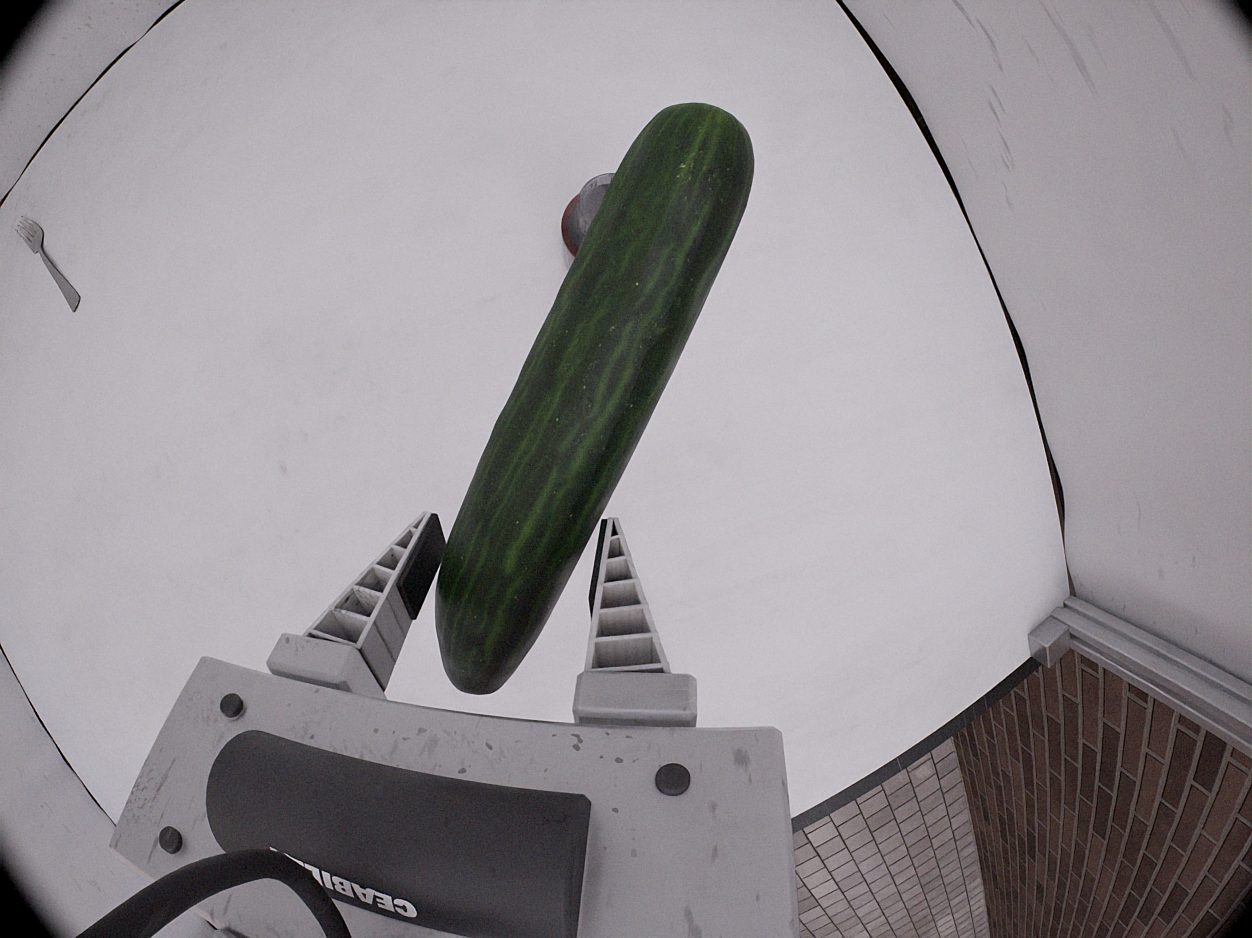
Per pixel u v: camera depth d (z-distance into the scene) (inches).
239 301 14.35
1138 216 9.51
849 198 16.12
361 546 16.01
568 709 17.58
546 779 3.37
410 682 16.83
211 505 15.16
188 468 14.86
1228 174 5.81
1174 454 11.71
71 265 12.72
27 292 12.31
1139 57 6.44
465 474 16.08
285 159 13.80
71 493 14.10
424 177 14.59
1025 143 12.23
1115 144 8.96
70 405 13.63
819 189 15.97
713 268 5.08
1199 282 8.42
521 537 5.44
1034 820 41.17
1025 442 18.22
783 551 17.57
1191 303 9.05
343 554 15.97
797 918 2.48
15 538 13.67
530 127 14.72
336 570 16.02
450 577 5.90
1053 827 36.86
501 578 5.58
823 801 19.74
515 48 14.18
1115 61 7.25
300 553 15.79
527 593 5.68
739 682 18.13
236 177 13.61
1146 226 9.41
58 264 12.54
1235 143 5.09
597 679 4.37
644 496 16.78
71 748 15.34
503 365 15.75
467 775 3.36
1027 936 50.97
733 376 16.56
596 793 3.29
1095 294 12.68
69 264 12.69
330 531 15.82
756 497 17.19
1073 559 18.88
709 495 17.01
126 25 9.81
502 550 5.50
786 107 15.43
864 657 18.62
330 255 14.58
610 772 3.43
